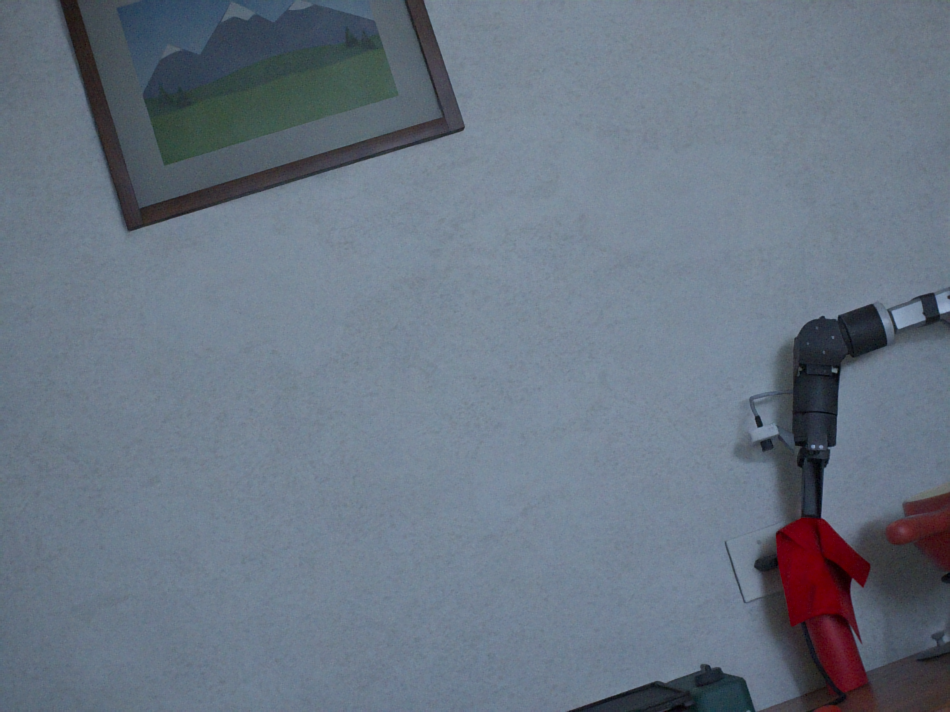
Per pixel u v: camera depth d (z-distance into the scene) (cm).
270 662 244.4
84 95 251.2
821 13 263.2
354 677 245.3
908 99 263.0
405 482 249.2
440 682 246.4
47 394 245.8
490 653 247.5
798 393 246.1
